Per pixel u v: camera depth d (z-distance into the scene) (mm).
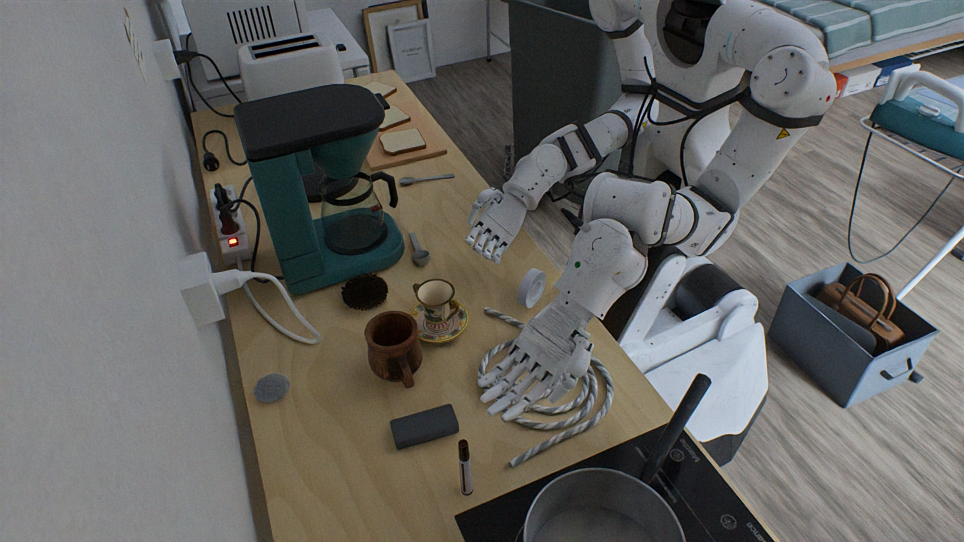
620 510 806
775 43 971
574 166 1237
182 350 784
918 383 1981
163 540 483
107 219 616
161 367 649
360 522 876
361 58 1986
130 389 520
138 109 1035
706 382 825
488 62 3921
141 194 833
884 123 1551
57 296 422
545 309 850
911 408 1913
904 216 2620
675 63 1178
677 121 1087
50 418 354
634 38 1325
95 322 484
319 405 1029
